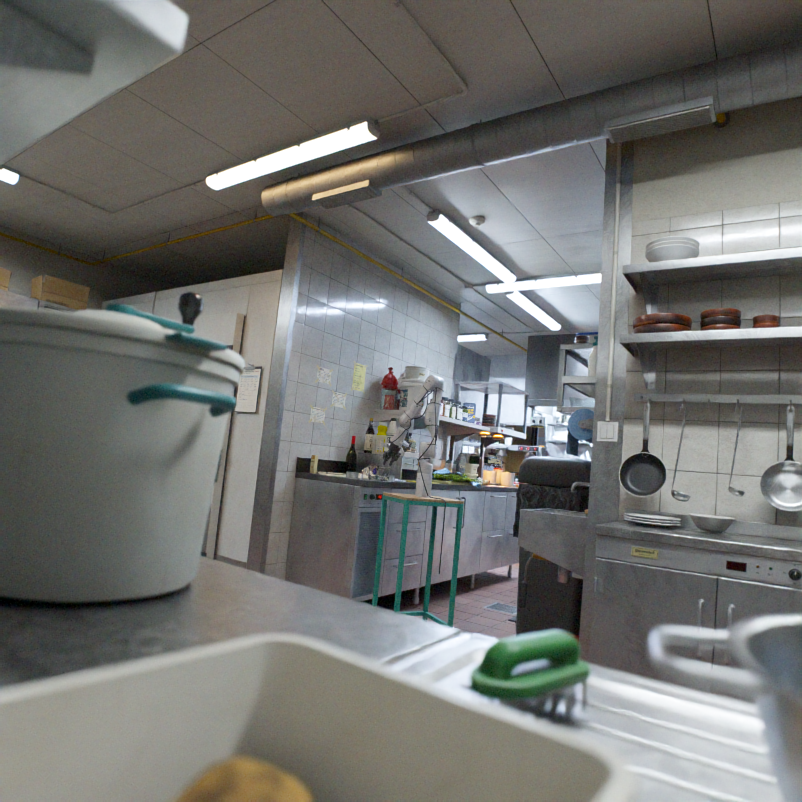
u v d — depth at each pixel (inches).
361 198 119.28
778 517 77.82
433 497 129.54
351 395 169.04
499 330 257.59
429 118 104.26
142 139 120.33
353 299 168.94
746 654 8.58
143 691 8.52
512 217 142.14
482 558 193.53
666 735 15.78
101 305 208.46
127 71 14.91
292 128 111.77
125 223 169.81
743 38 76.44
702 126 91.50
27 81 15.59
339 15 80.89
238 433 151.99
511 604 175.55
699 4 71.82
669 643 68.19
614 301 95.13
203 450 25.33
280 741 10.29
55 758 7.40
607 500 91.65
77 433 21.29
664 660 8.26
